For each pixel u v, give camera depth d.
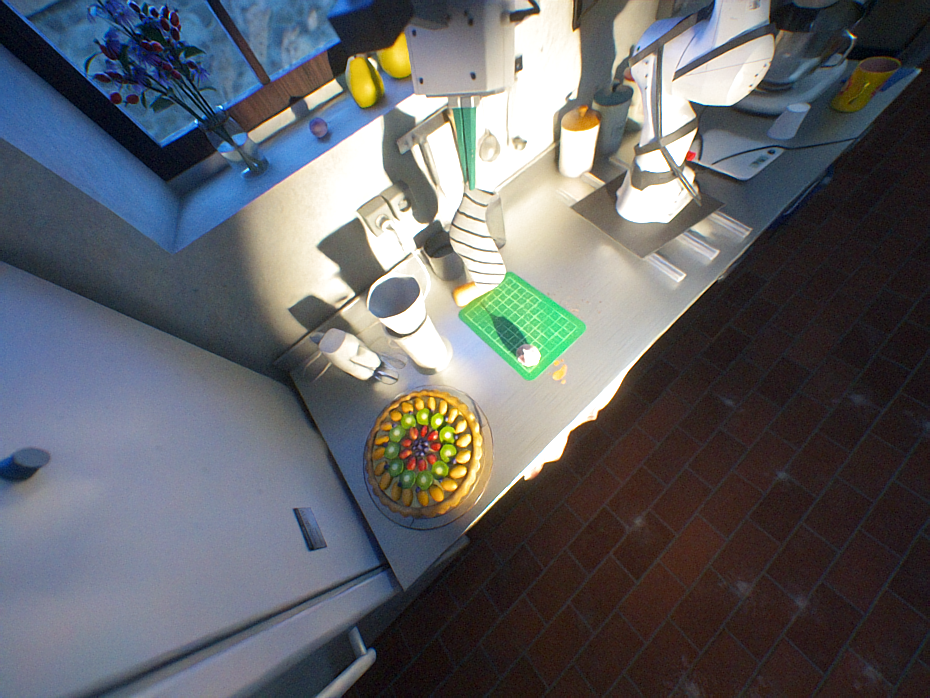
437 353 0.754
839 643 0.983
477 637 1.180
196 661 0.299
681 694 1.004
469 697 1.108
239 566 0.390
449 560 1.144
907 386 1.257
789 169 0.854
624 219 0.863
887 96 0.901
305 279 0.775
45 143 0.450
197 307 0.654
